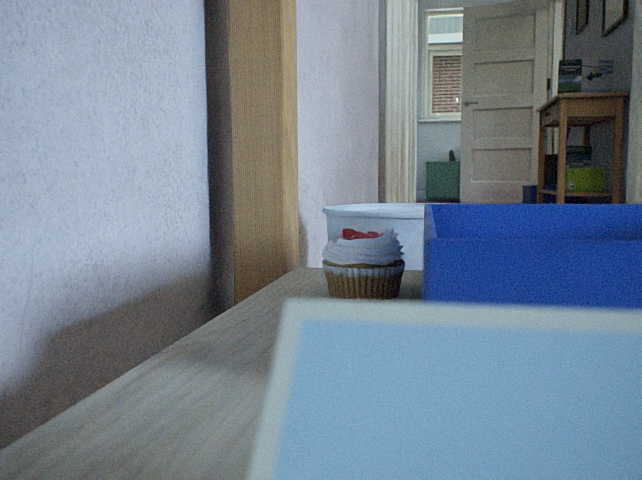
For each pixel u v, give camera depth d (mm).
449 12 7260
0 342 359
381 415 98
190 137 619
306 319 112
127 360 503
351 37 1628
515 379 99
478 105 6354
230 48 634
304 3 1096
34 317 388
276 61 625
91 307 450
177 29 586
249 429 232
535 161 6203
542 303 238
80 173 434
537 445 92
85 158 440
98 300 459
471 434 94
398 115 2286
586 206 509
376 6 2172
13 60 366
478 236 526
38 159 390
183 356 327
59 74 409
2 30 356
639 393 94
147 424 238
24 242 378
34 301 388
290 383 104
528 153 6233
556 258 235
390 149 2299
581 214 510
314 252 1211
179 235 597
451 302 243
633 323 102
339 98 1462
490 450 92
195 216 634
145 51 525
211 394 270
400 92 2275
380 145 2326
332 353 107
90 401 262
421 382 101
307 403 101
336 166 1436
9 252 365
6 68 360
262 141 637
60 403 416
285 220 642
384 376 103
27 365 382
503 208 520
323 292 501
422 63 7296
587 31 4385
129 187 502
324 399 101
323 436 97
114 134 478
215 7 680
